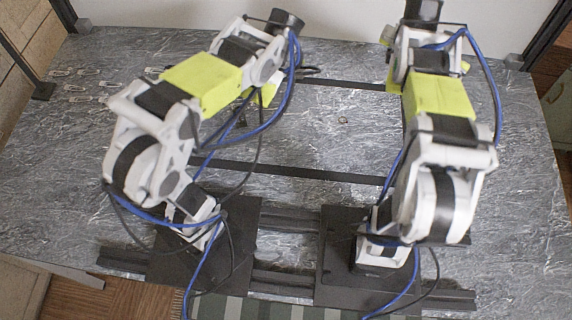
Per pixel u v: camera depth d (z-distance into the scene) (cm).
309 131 87.5
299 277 66.8
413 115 38.6
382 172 81.8
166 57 100.4
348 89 93.7
